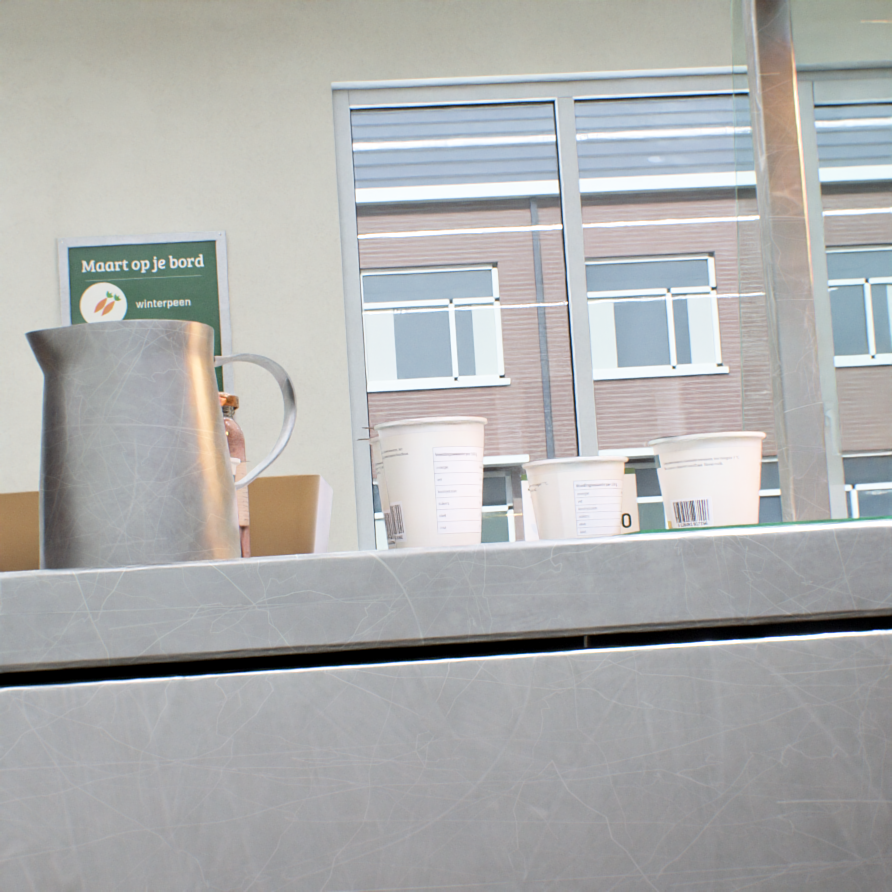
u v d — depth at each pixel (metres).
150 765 0.731
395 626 0.741
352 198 5.250
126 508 0.830
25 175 5.114
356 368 5.207
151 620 0.734
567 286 5.302
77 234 5.109
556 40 5.259
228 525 0.860
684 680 0.750
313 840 0.733
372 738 0.738
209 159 5.155
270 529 1.263
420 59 5.225
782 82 1.366
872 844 0.749
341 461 5.106
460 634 0.743
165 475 0.837
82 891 0.725
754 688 0.751
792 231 1.356
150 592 0.735
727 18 5.302
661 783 0.745
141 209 5.129
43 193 5.113
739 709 0.750
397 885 0.734
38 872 0.724
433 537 1.218
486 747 0.741
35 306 5.083
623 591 0.749
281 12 5.208
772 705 0.751
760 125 1.364
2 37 5.144
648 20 5.284
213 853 0.730
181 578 0.737
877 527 0.759
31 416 5.055
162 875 0.728
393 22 5.229
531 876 0.738
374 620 0.741
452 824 0.738
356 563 0.742
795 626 1.385
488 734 0.742
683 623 0.750
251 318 5.124
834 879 0.747
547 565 0.748
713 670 0.751
